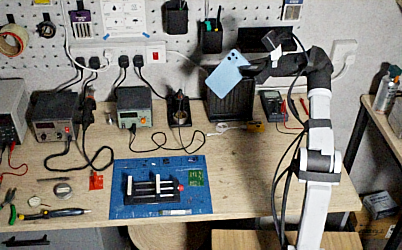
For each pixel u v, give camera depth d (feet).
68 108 4.865
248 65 3.859
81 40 4.937
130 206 4.227
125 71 5.068
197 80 5.508
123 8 4.723
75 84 5.400
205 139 5.001
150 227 5.276
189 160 4.682
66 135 4.874
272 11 4.892
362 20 5.133
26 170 4.593
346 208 4.268
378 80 5.738
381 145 6.552
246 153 4.824
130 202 4.228
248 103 5.160
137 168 4.607
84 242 4.359
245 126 5.116
